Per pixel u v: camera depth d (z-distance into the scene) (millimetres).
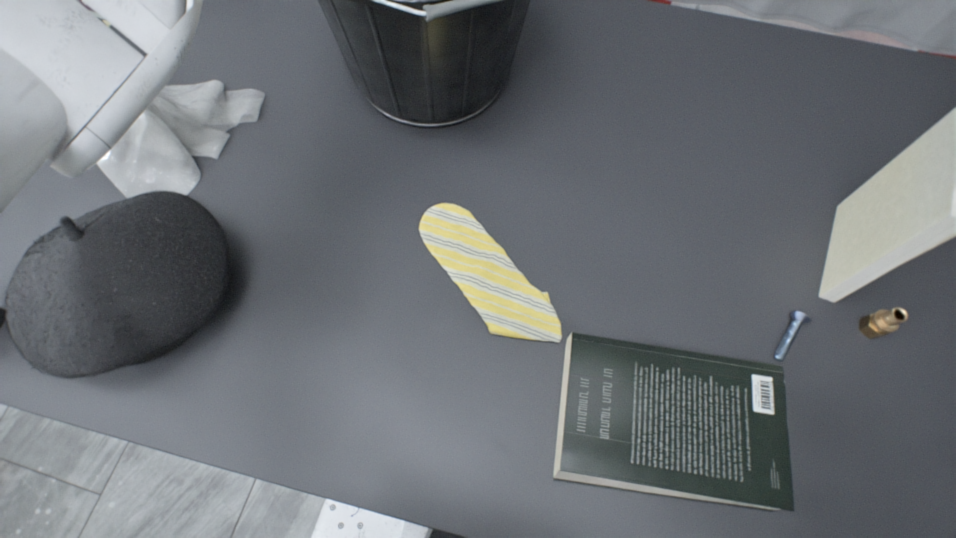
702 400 594
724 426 583
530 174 764
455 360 653
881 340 666
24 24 281
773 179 763
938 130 577
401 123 798
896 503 589
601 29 881
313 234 723
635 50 863
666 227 730
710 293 691
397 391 637
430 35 599
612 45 867
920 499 591
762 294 691
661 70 845
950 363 654
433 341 663
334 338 663
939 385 643
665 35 877
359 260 707
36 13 285
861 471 603
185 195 686
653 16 894
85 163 320
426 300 685
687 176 764
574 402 592
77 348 558
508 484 596
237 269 701
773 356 657
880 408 632
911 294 692
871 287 695
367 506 586
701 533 576
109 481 1315
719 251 716
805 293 691
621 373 606
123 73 315
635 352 617
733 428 582
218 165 767
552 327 659
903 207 582
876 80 841
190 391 636
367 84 731
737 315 679
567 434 578
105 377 642
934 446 614
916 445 615
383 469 602
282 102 815
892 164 644
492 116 806
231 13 892
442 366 650
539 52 859
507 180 759
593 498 590
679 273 702
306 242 718
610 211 740
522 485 596
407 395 635
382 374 645
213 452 608
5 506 1290
